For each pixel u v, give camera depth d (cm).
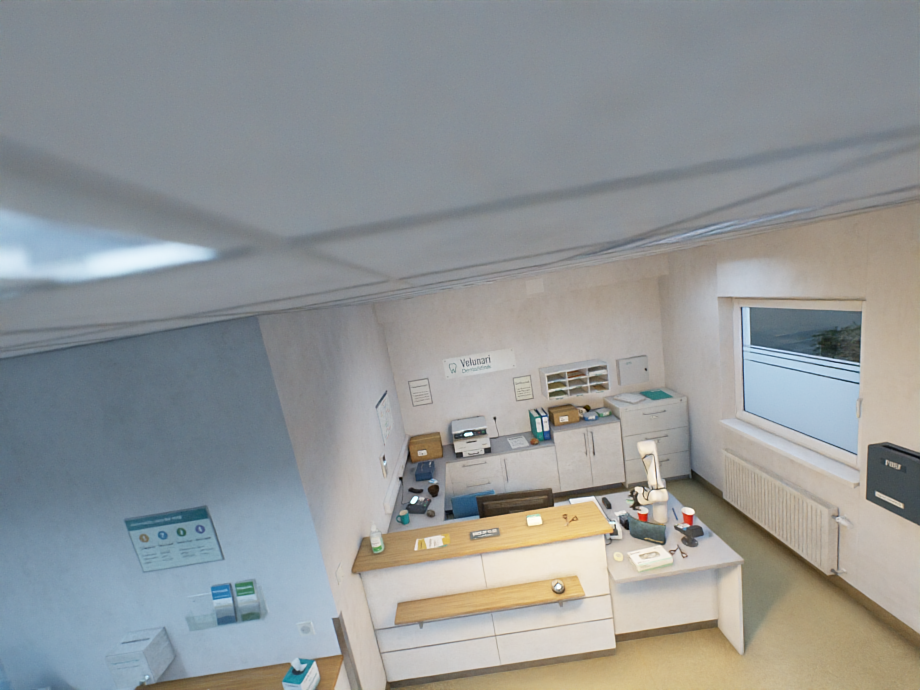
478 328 427.3
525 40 9.6
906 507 199.2
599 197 31.9
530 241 56.9
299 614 186.7
